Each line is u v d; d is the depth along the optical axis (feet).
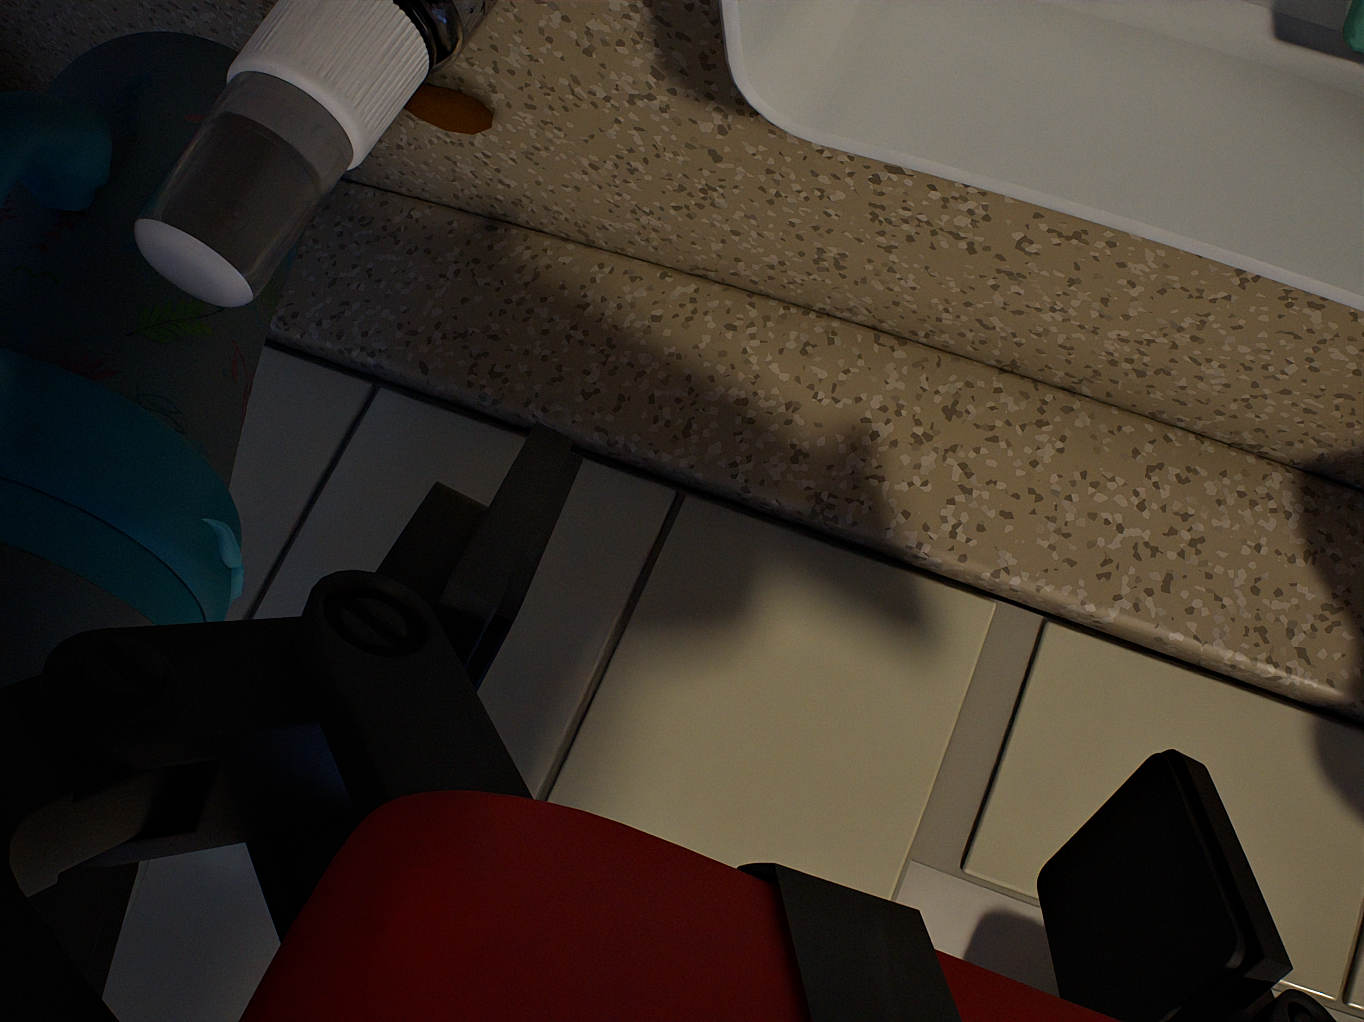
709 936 0.227
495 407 1.012
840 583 0.928
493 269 1.066
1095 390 0.933
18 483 0.439
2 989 0.185
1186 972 0.383
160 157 0.585
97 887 0.396
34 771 0.228
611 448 0.983
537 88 0.870
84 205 0.530
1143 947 0.413
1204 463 0.903
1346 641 0.827
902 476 0.930
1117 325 0.838
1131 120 0.522
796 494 0.935
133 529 0.474
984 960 0.815
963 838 0.840
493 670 0.931
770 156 0.833
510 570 0.332
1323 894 0.776
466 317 1.047
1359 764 0.812
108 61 0.616
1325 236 0.486
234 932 0.862
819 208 0.868
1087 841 0.487
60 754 0.241
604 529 0.972
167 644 0.272
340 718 0.267
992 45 0.549
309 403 1.062
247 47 0.468
